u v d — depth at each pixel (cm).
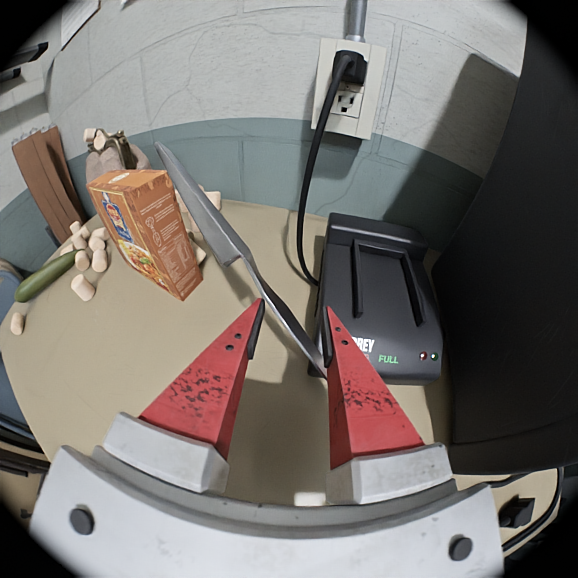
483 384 9.7
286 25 11.0
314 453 11.8
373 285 16.7
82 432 9.0
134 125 24.9
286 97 19.4
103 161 15.2
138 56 13.2
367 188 26.5
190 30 11.1
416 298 14.9
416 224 27.7
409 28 7.4
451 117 14.2
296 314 19.8
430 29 6.3
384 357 13.4
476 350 11.8
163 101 21.1
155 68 15.9
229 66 16.5
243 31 12.0
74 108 19.1
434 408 13.6
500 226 10.7
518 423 5.1
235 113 22.4
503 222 10.3
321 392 15.0
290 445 12.2
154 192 11.7
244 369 7.0
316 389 15.2
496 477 7.0
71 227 24.6
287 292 21.5
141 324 17.5
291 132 23.3
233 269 23.2
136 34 9.2
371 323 14.3
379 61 10.6
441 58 8.9
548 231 5.6
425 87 12.9
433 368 12.9
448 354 17.1
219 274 22.5
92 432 9.5
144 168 19.2
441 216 24.9
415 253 18.9
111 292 19.6
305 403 14.4
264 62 15.7
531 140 5.2
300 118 21.4
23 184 21.3
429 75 11.4
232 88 19.3
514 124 6.3
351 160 24.1
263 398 14.5
